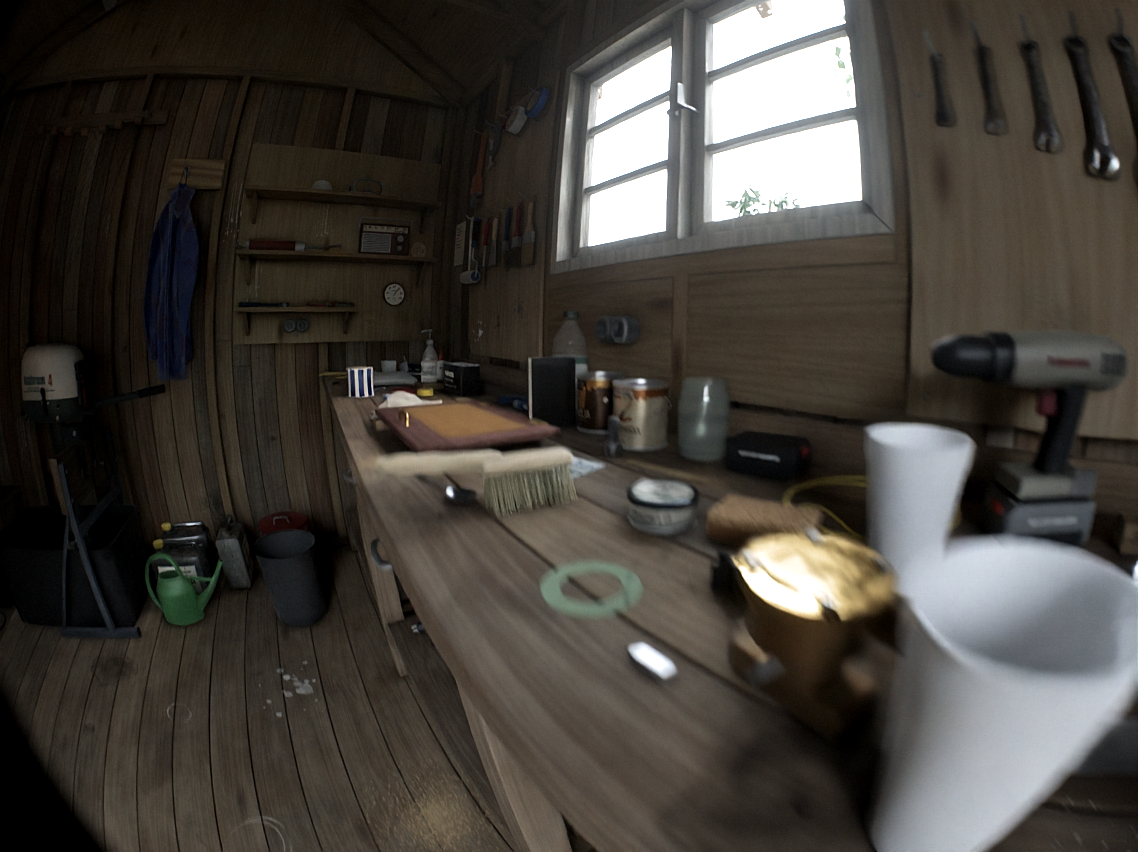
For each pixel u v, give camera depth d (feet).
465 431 2.327
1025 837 0.270
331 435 5.783
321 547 5.554
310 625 3.757
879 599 0.610
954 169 1.775
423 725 2.855
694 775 0.535
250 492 4.820
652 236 3.542
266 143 4.622
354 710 2.738
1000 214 1.648
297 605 3.616
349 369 3.748
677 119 3.155
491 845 1.792
